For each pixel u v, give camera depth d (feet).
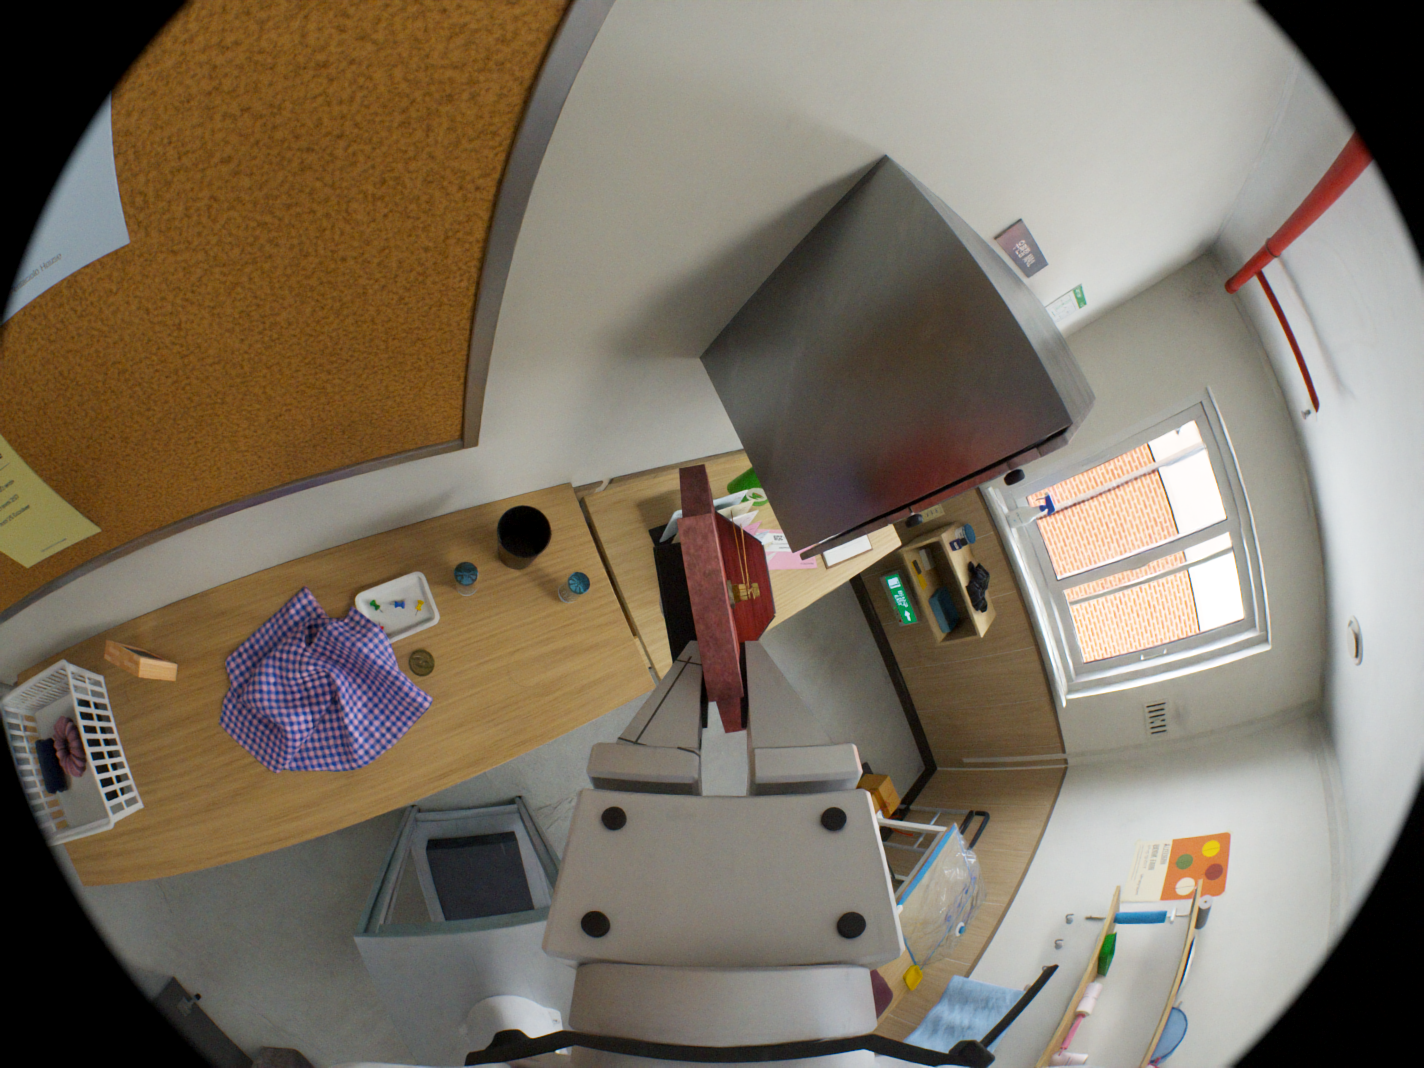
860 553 3.913
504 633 1.871
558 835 4.028
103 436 0.258
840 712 6.845
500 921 1.509
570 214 0.744
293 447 0.818
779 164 0.809
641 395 1.736
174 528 0.629
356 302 0.601
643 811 0.296
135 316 0.208
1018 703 5.784
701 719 0.459
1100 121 0.689
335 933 2.054
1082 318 3.456
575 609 2.104
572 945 0.190
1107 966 1.604
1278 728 2.132
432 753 1.493
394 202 0.467
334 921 2.132
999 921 3.182
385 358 0.787
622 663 2.137
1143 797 3.410
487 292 0.775
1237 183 0.901
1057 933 2.492
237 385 0.531
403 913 2.670
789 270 1.207
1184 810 2.652
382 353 0.768
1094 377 4.008
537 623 1.975
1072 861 3.360
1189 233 1.718
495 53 0.319
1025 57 0.489
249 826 0.828
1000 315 0.805
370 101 0.280
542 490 2.216
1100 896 2.558
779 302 1.275
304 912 1.957
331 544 1.496
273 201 0.305
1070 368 1.476
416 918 2.723
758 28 0.436
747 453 1.580
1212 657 3.317
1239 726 2.731
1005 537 5.402
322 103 0.230
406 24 0.201
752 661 0.501
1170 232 1.664
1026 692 5.649
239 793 0.864
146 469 0.432
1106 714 4.578
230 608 1.124
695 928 0.210
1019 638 5.633
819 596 3.458
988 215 1.238
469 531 1.932
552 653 1.964
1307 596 1.951
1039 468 4.919
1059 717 5.225
